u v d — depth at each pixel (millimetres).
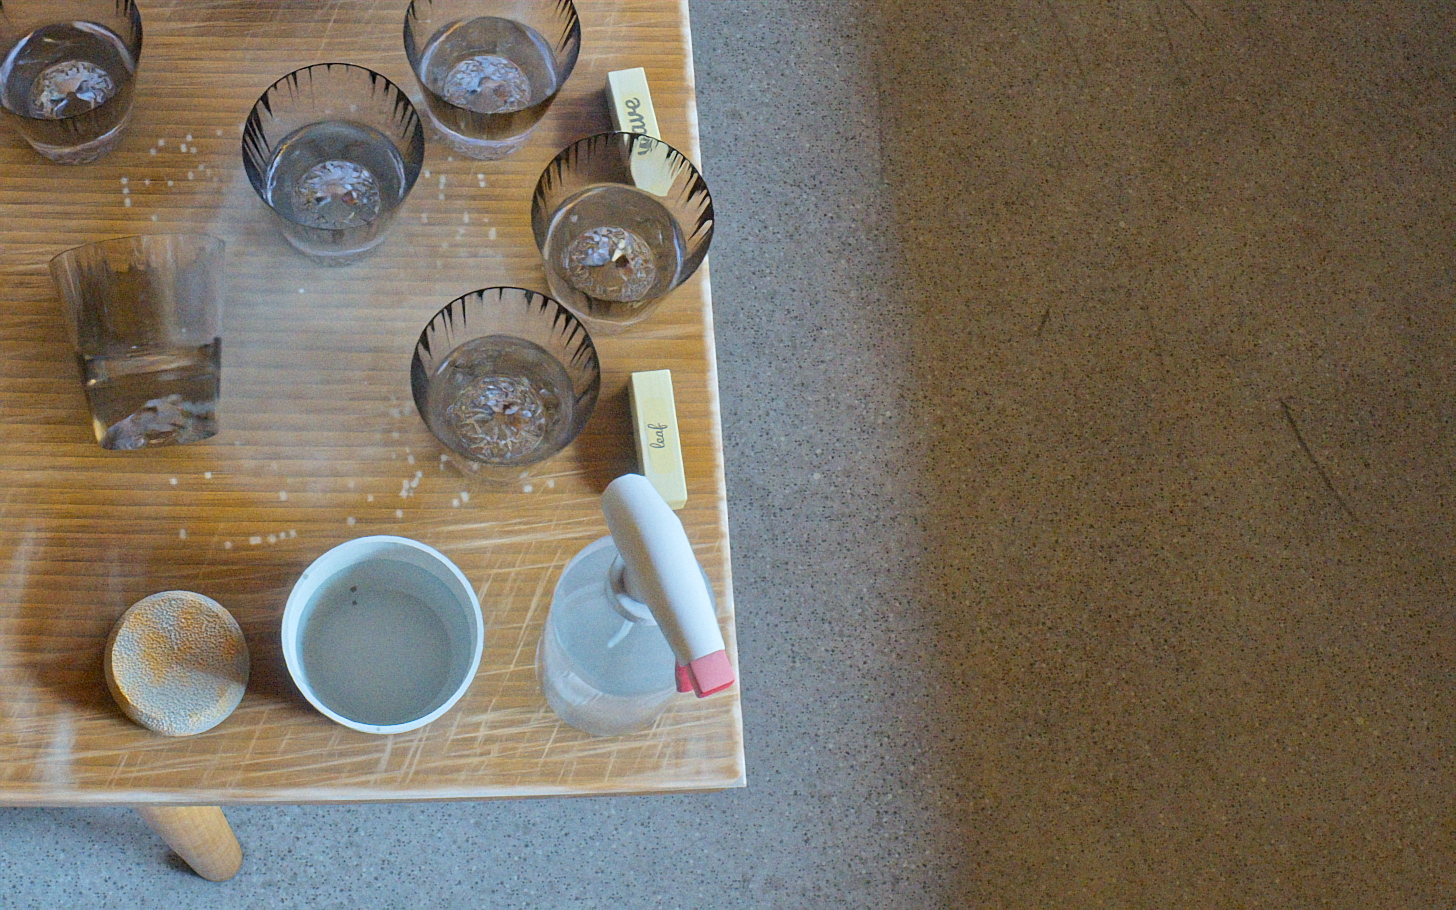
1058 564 1899
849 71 2100
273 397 1171
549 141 1242
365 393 1174
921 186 2051
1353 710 1846
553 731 1100
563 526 1147
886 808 1802
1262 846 1793
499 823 1787
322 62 1258
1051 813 1803
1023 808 1805
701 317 1200
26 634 1111
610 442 1168
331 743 1093
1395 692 1854
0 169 1222
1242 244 2036
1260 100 2102
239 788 1081
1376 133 2091
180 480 1150
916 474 1931
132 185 1221
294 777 1085
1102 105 2094
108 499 1144
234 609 1121
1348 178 2070
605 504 917
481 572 1135
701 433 1172
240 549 1135
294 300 1196
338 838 1777
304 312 1193
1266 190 2061
